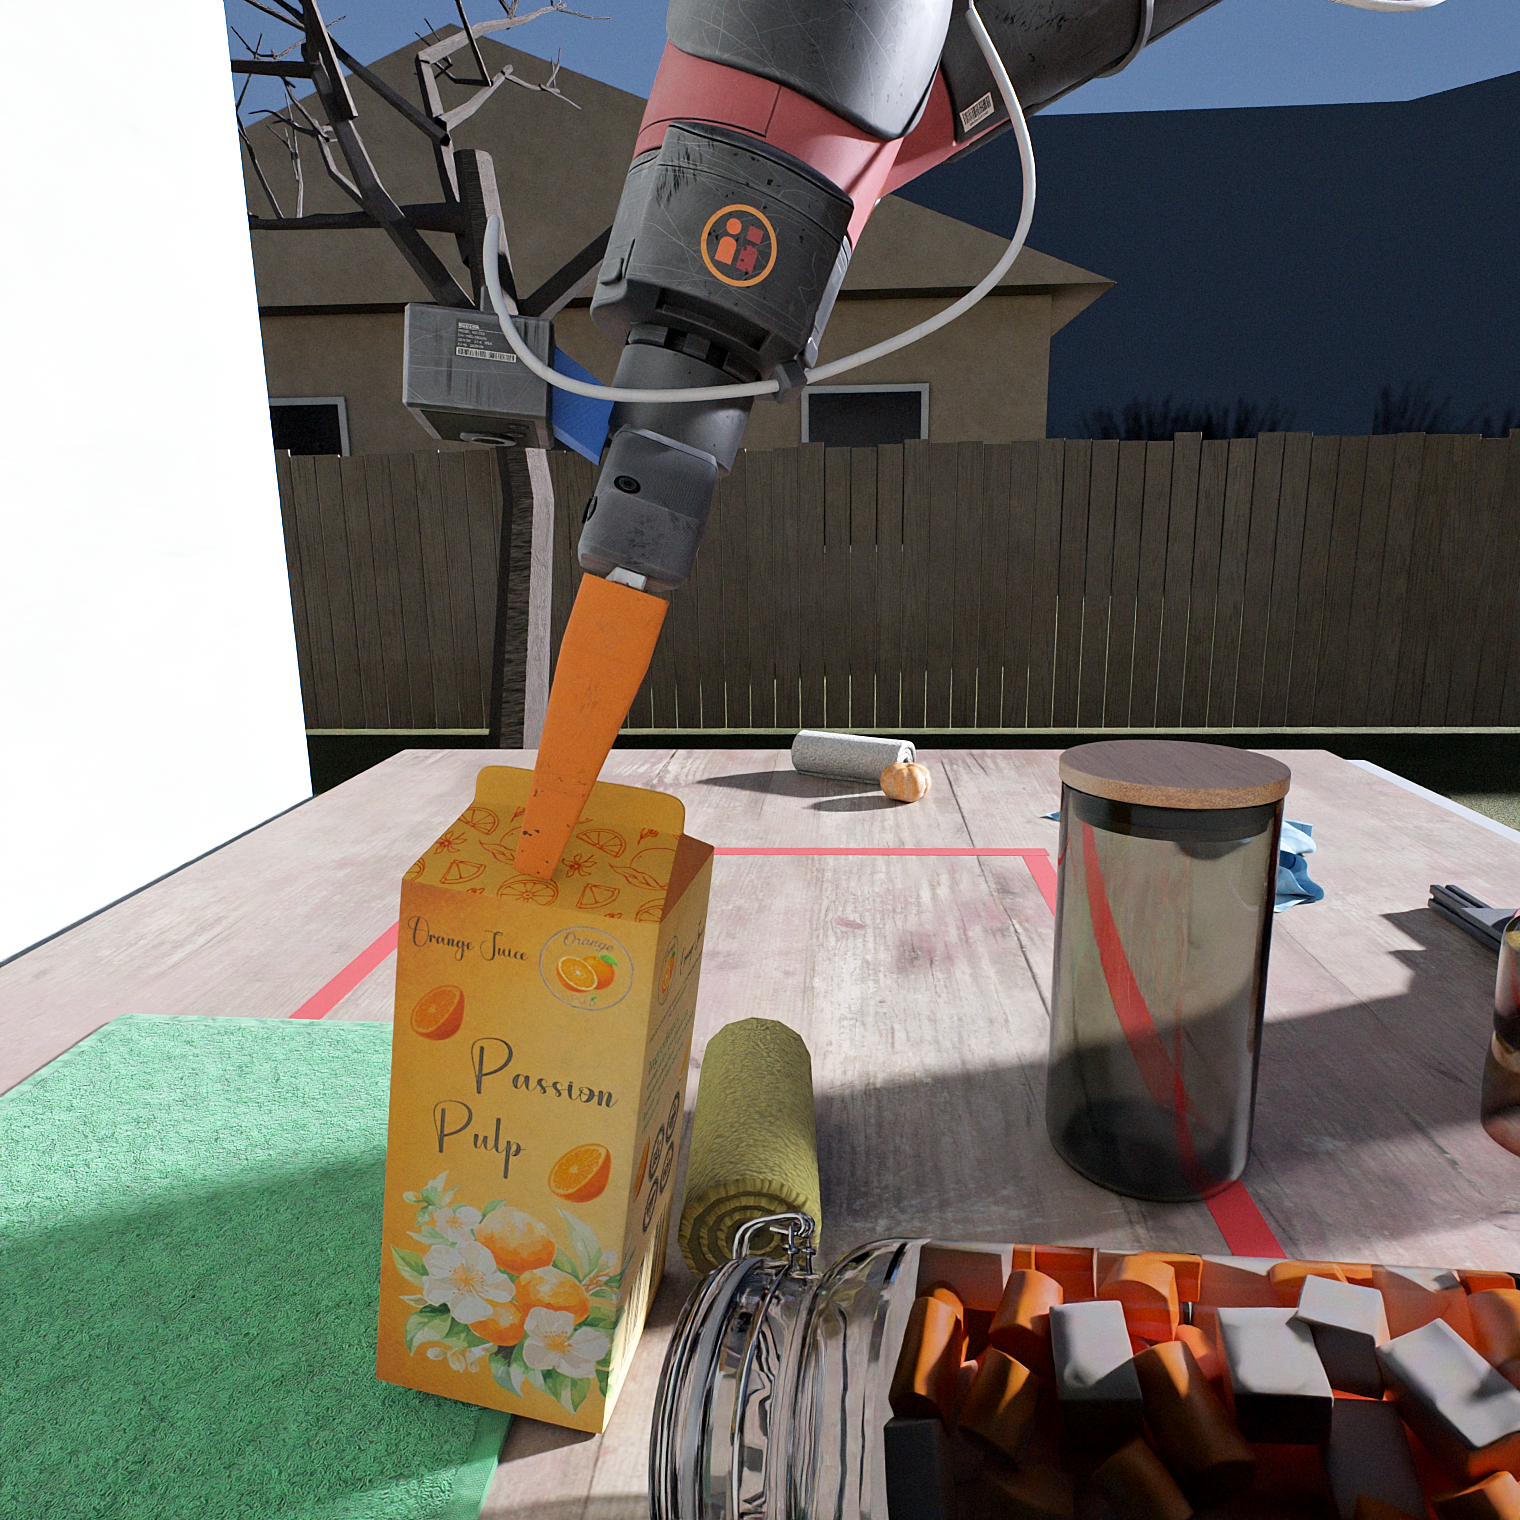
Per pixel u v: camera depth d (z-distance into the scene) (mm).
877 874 979
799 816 1172
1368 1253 472
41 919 922
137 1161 546
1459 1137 558
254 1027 690
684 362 357
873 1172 535
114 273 1016
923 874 978
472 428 367
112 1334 430
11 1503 356
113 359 1014
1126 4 490
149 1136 569
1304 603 5854
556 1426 388
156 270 1079
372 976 775
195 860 1144
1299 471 5705
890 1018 699
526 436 376
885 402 8479
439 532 6072
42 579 923
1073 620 5954
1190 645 5944
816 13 328
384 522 6080
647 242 318
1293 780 1296
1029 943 817
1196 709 6020
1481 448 5622
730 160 311
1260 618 5887
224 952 823
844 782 1319
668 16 350
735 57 329
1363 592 5821
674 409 358
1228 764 497
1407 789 1259
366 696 6315
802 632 6066
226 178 1203
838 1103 599
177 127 1113
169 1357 418
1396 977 749
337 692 6321
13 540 891
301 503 6086
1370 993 725
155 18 1077
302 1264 469
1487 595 5783
